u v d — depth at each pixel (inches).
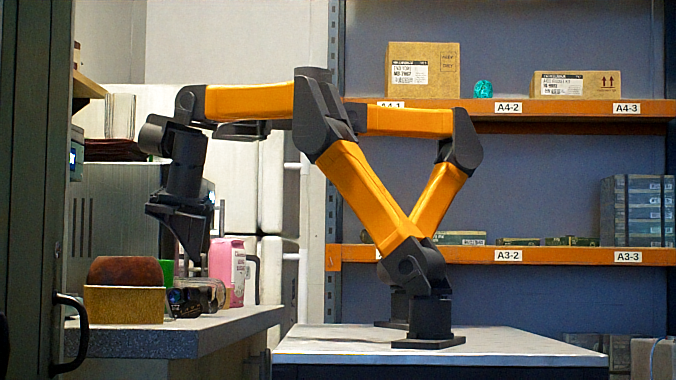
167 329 59.80
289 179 118.07
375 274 159.64
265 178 111.09
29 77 52.71
